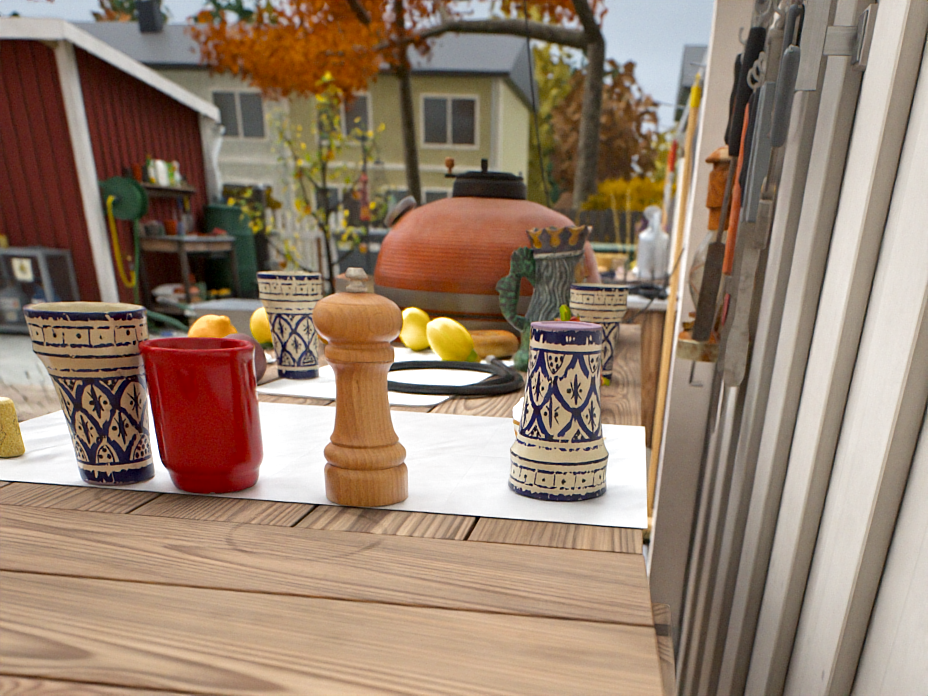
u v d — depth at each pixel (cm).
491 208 139.9
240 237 970.7
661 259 383.3
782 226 118.7
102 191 797.5
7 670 37.3
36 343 57.1
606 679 38.6
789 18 85.8
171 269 930.8
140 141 853.4
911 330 60.0
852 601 69.2
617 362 134.2
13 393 557.1
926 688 51.2
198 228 981.2
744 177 108.8
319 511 59.4
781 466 110.1
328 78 613.4
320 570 49.3
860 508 68.4
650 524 307.1
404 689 37.1
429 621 43.5
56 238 806.5
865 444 68.7
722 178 129.8
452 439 80.5
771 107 97.7
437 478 67.8
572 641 42.1
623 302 110.2
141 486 62.7
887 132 72.8
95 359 57.2
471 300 138.5
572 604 46.2
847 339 80.9
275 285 99.7
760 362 127.0
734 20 160.1
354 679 37.7
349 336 54.7
